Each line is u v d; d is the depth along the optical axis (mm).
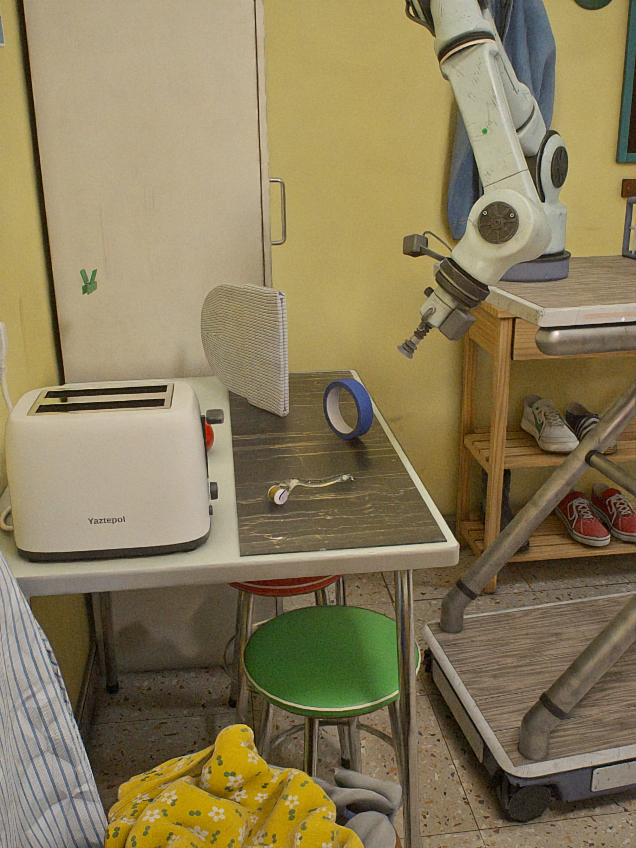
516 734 1574
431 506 1140
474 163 2217
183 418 978
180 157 1640
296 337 2352
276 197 2221
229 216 1688
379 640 1344
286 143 2179
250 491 1189
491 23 1156
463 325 1011
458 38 1036
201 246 1701
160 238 1686
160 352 1762
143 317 1734
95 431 957
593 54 2196
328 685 1237
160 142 1626
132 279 1706
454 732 1792
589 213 2337
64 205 1643
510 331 2081
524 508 1861
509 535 1854
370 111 2178
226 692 1933
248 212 1690
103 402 1011
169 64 1582
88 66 1566
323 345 2369
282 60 2111
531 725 1491
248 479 1230
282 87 2133
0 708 761
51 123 1591
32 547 995
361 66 2139
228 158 1651
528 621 1935
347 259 2298
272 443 1368
